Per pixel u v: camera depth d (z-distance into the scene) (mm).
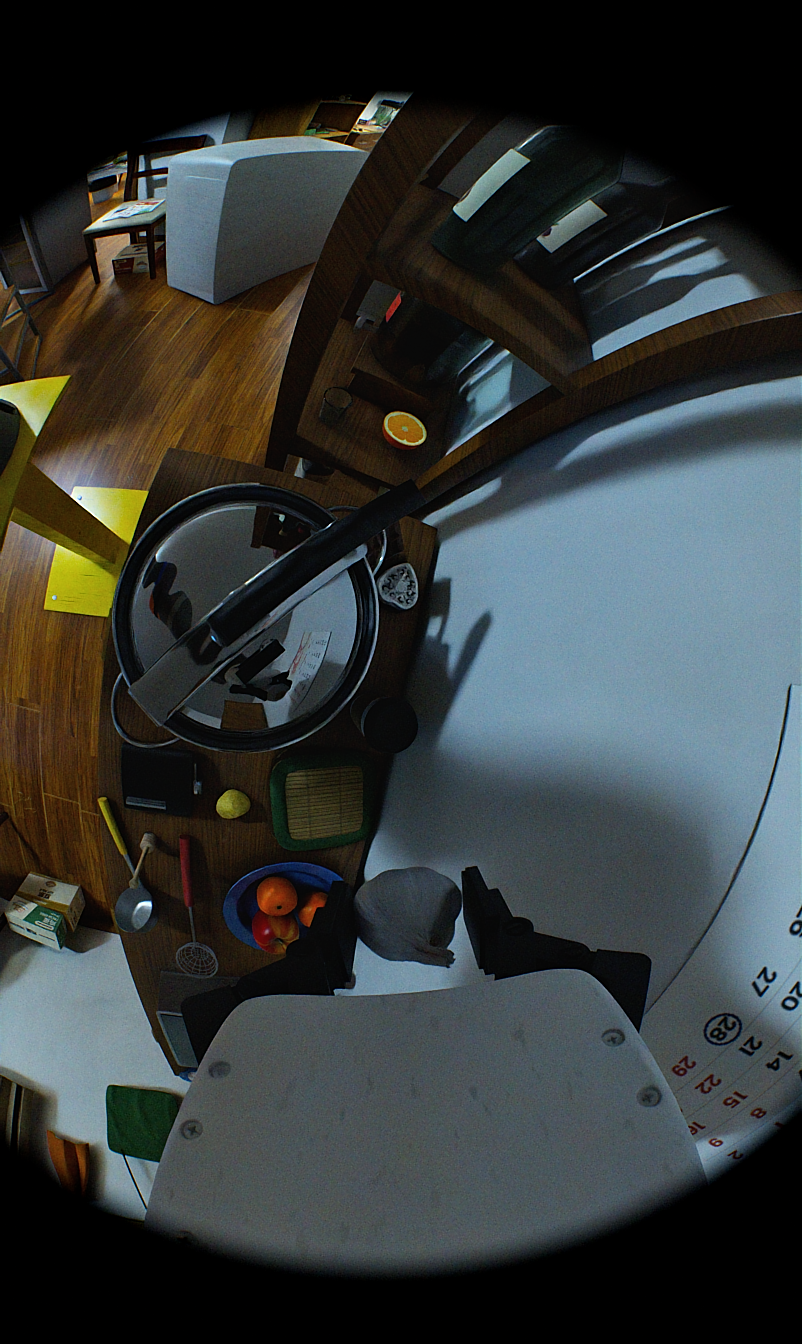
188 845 384
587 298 194
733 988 63
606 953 69
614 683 213
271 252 604
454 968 281
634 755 188
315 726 283
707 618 148
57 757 907
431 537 475
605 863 185
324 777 454
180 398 875
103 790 341
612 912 166
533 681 290
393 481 488
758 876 84
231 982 428
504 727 314
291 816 443
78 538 621
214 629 190
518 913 239
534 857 244
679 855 138
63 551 813
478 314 149
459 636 410
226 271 581
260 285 811
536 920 220
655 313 119
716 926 94
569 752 240
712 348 73
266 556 245
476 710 357
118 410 775
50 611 837
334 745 463
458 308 147
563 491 275
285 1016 54
